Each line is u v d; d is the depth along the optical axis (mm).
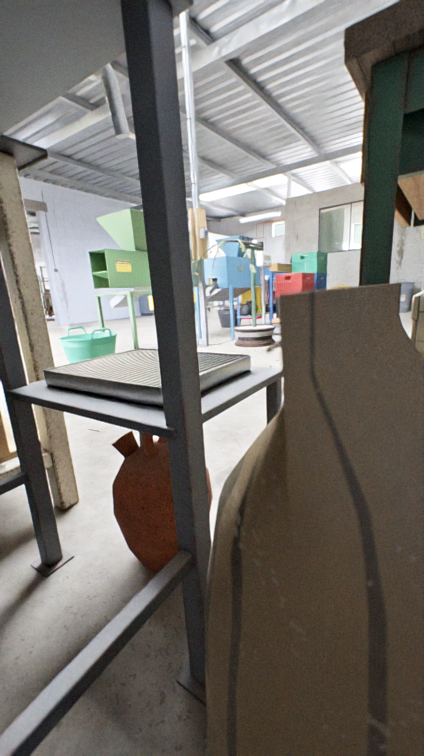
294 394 118
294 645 155
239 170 7209
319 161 6375
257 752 181
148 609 349
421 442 167
